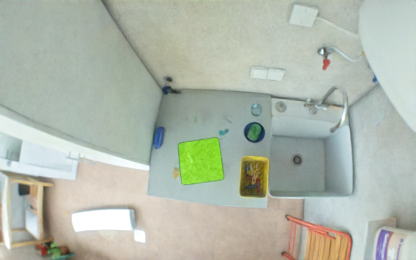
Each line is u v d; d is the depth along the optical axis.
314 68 0.724
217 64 0.774
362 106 0.872
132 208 1.665
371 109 0.789
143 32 0.559
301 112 0.997
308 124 1.048
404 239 0.363
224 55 0.709
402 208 0.508
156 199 1.695
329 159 1.188
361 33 0.263
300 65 0.721
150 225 1.628
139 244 1.572
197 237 1.612
